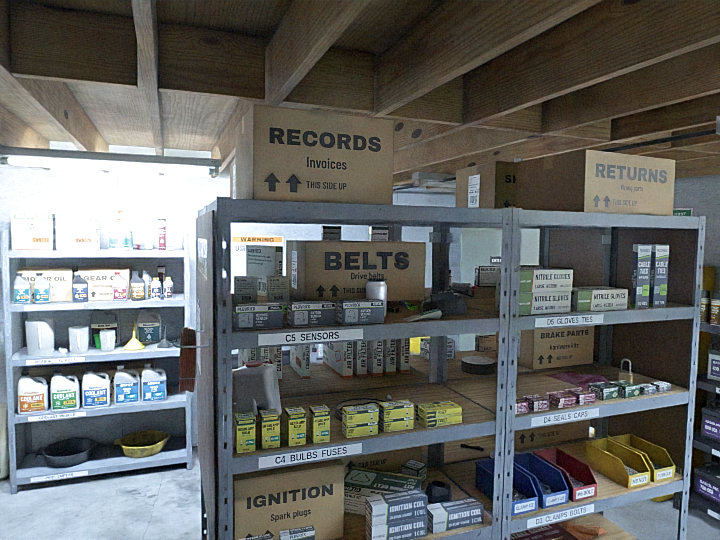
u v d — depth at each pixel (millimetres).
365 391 1954
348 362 2118
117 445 3872
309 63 1367
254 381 1589
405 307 1845
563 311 1774
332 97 1840
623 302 1862
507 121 2166
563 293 1769
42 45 1505
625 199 1861
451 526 1658
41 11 1498
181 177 4183
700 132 1939
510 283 1647
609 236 2381
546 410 1765
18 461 3884
